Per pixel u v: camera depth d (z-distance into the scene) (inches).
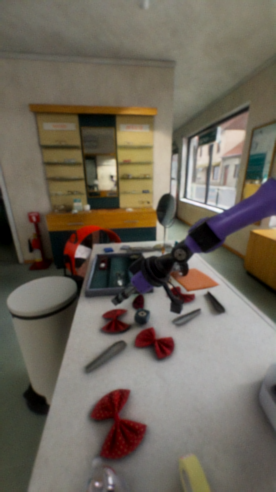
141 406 14.60
